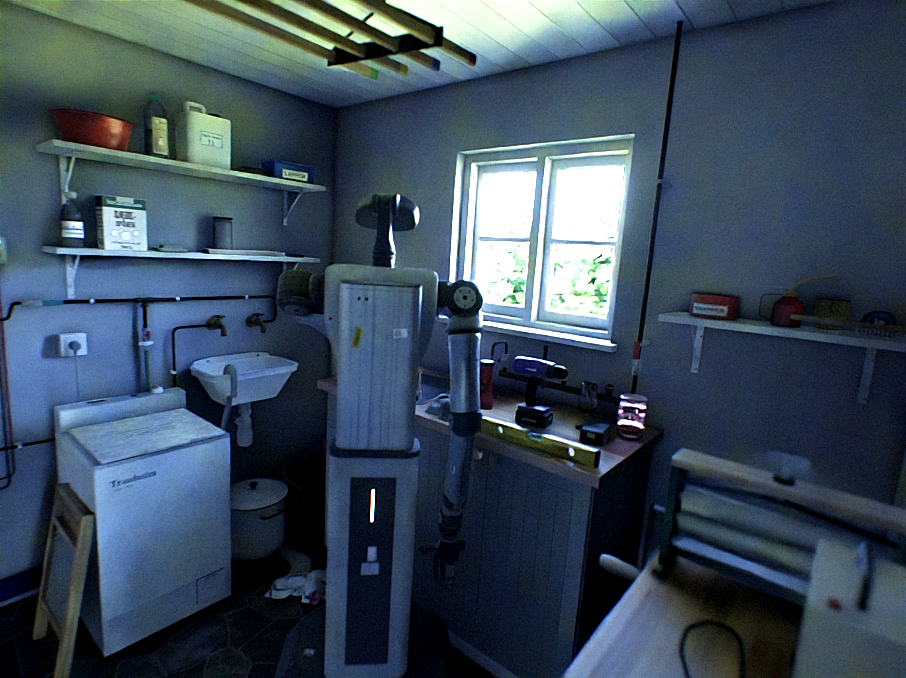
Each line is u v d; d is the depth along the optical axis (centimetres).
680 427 172.3
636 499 172.9
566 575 145.4
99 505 159.2
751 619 84.8
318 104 265.9
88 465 160.2
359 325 121.5
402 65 123.9
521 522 154.0
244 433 245.3
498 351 218.6
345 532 128.5
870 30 132.7
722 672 73.2
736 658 76.0
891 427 136.8
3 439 185.9
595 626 159.0
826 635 57.8
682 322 150.3
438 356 241.5
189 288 229.1
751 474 87.7
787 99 145.4
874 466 139.8
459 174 227.2
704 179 161.1
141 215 196.8
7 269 179.5
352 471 125.9
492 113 210.3
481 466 162.3
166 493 174.9
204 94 221.5
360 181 266.8
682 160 164.8
